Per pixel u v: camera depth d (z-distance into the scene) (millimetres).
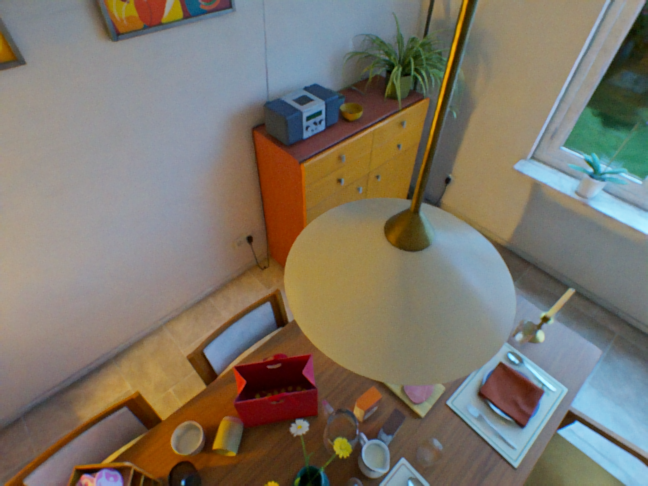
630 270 2324
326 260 615
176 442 1234
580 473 1499
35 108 1312
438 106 419
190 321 2430
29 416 2027
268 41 1800
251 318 1534
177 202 1961
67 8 1221
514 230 2793
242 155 2089
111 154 1584
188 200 2004
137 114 1566
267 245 2663
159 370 2211
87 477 950
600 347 2374
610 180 2082
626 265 2326
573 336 1572
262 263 2761
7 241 1492
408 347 536
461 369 539
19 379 1898
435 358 535
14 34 1168
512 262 2822
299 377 1357
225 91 1791
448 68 387
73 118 1410
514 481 1218
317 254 636
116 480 973
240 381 1179
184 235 2124
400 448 1275
